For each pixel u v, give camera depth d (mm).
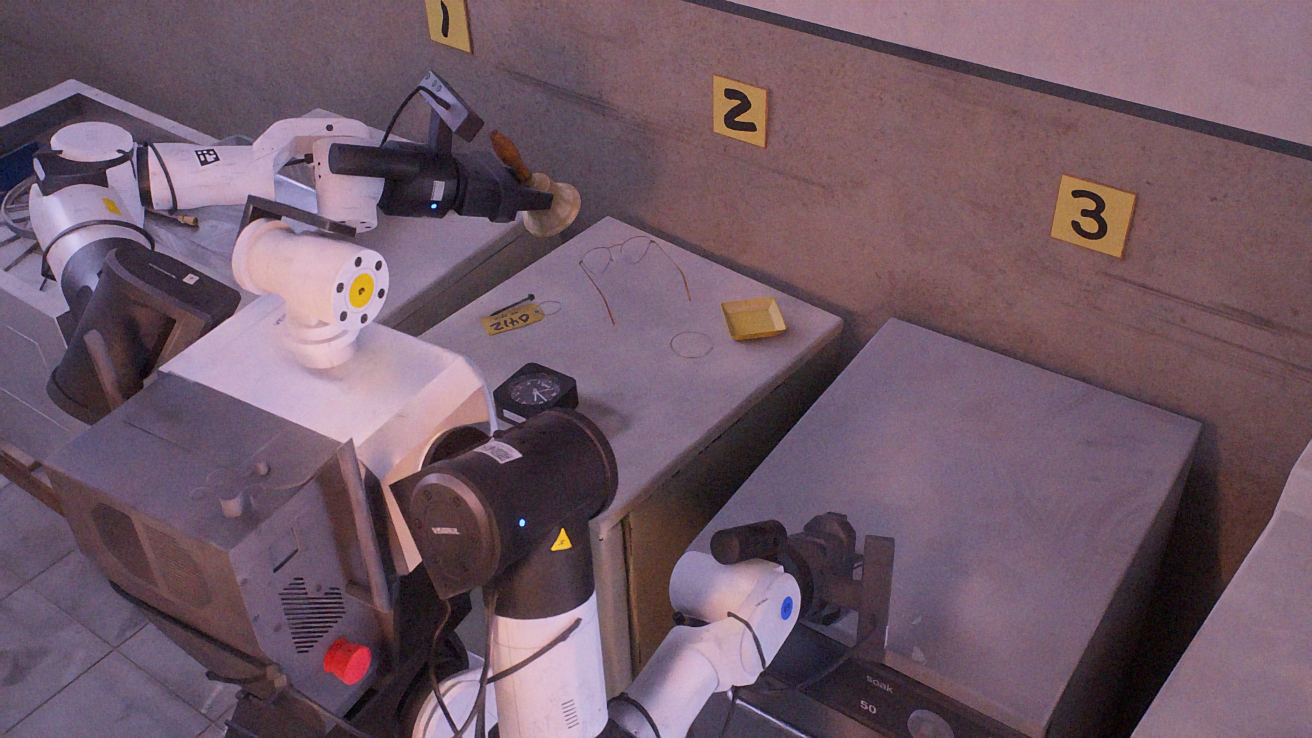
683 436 1739
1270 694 1356
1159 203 1650
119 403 1085
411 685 1283
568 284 2031
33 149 3494
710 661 1202
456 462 940
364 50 2481
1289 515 1551
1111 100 1617
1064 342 1847
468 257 2095
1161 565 1954
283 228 1064
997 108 1717
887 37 1762
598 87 2147
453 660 1330
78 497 1000
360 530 983
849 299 2052
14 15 3268
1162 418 1728
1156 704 1351
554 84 2208
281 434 1011
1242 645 1405
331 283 992
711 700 1722
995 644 1446
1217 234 1625
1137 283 1728
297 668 1030
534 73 2224
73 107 3137
